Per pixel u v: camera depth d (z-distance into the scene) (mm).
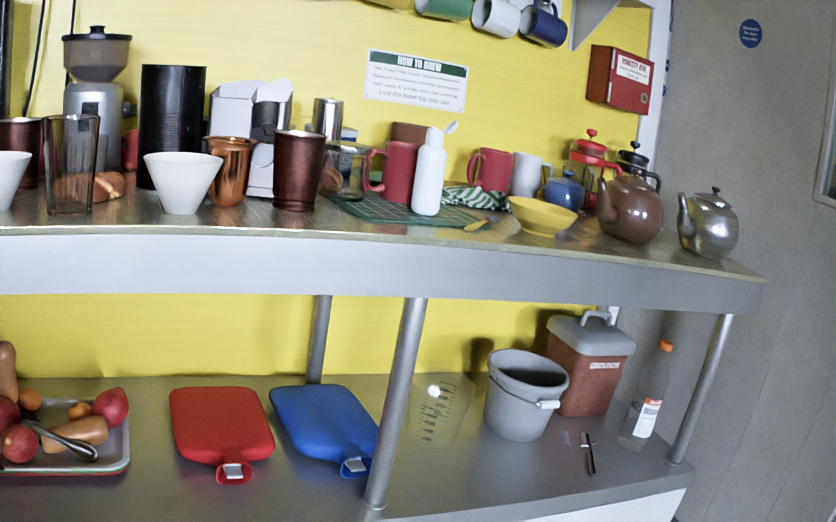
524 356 1415
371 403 1441
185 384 1451
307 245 815
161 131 886
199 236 784
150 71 855
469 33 1231
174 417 1254
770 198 1056
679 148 1341
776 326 1072
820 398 939
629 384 1612
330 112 1089
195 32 1147
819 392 942
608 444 1337
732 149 1153
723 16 1074
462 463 1241
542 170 1335
